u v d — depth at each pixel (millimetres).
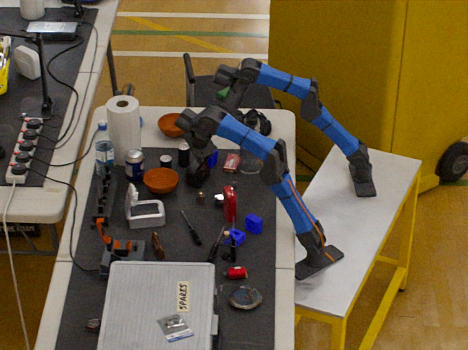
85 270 3602
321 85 4982
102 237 3608
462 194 5143
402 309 4541
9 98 4413
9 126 4258
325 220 3972
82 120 4296
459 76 4885
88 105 4380
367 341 4205
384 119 4694
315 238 3685
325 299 3650
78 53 4684
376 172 4195
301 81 3930
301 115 3965
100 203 3746
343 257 3814
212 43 6219
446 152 5101
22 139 4130
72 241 3730
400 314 4518
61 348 3332
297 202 3658
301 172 5276
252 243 3717
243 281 3570
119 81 5908
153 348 3128
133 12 6502
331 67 4873
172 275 3370
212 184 3970
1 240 4883
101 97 5786
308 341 4400
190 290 3318
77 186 3968
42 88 4272
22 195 3926
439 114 4939
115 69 6003
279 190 3638
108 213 3768
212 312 3300
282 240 3735
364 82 4713
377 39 4543
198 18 6445
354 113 4846
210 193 3930
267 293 3525
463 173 5210
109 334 3170
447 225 4965
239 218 3821
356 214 3998
